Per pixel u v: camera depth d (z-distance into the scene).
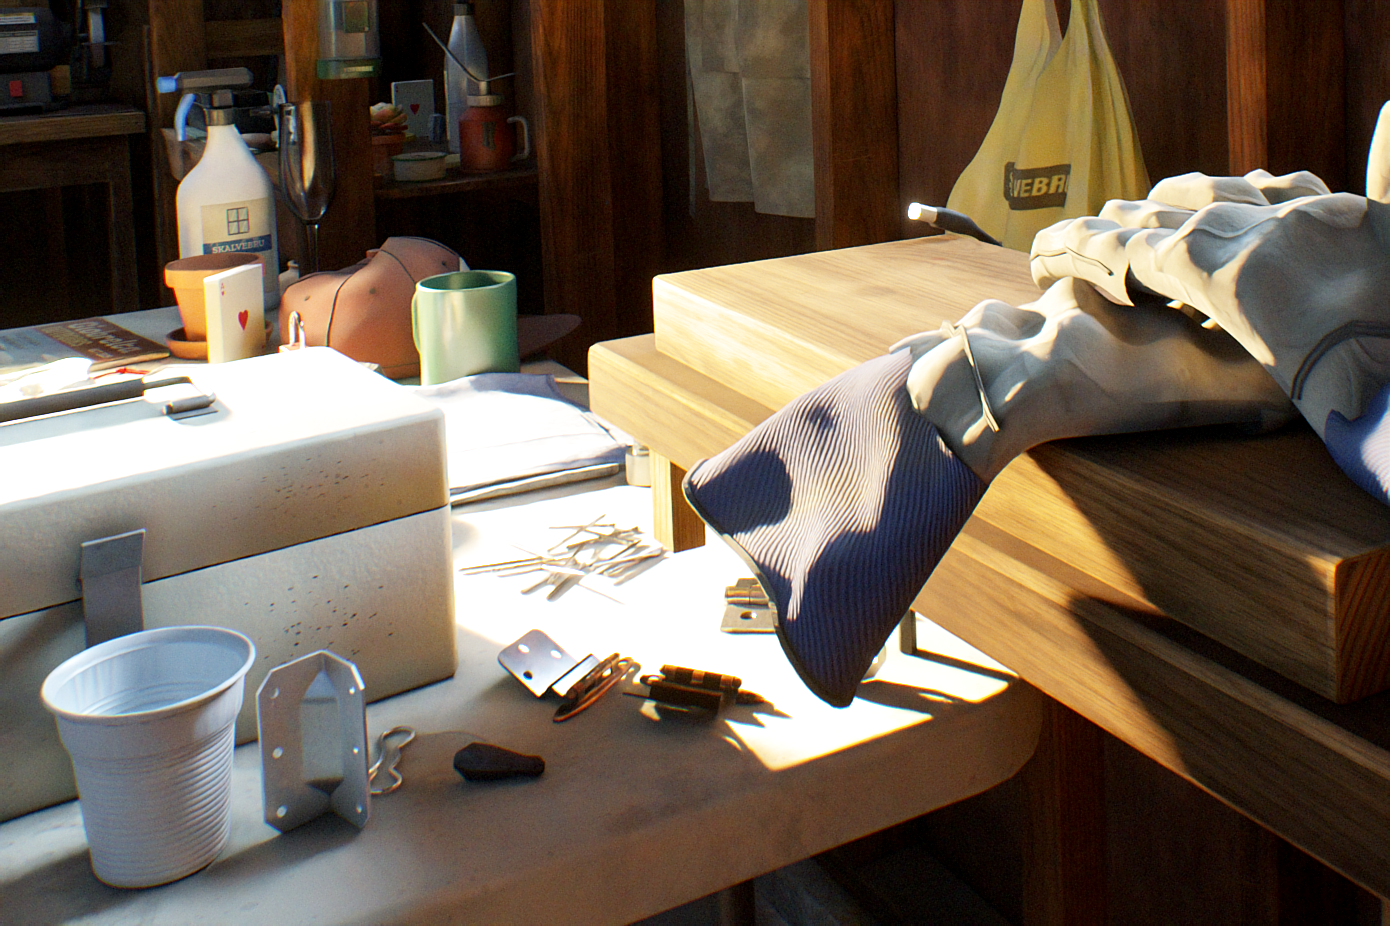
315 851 0.645
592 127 2.043
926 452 0.495
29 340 1.534
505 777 0.695
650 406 0.749
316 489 0.750
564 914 0.641
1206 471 0.476
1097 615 0.472
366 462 0.764
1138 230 0.543
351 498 0.760
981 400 0.496
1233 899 1.338
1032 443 0.490
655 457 0.801
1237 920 1.336
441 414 0.788
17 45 2.996
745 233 2.037
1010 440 0.486
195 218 1.611
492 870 0.630
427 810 0.673
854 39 1.674
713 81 1.986
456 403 1.236
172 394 0.835
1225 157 1.288
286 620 0.743
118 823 0.617
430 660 0.787
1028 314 0.558
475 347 1.278
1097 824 0.941
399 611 0.777
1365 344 0.467
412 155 2.042
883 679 0.777
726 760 0.705
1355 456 0.432
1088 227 0.557
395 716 0.758
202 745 0.625
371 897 0.612
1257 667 0.430
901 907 1.651
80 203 3.544
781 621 0.470
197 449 0.737
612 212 2.064
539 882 0.634
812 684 0.458
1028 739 0.773
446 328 1.276
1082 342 0.502
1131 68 1.379
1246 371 0.503
